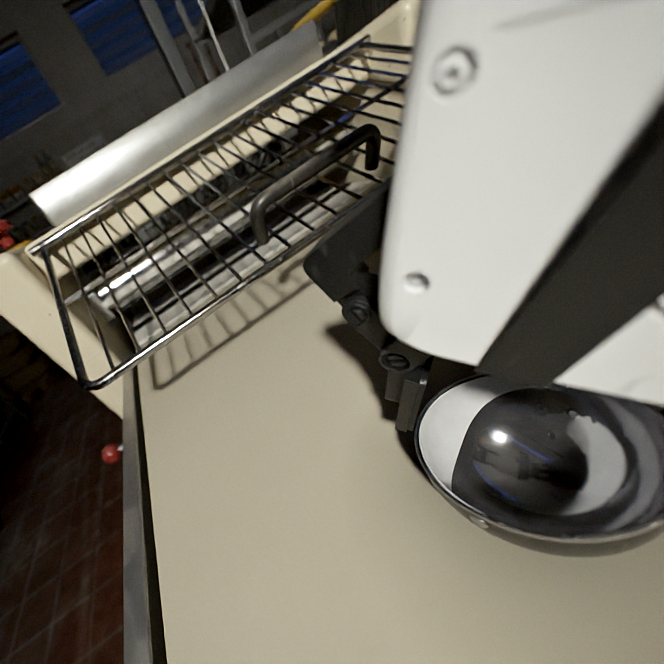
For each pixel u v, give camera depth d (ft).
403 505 0.459
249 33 3.214
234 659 0.419
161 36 4.038
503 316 0.197
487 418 0.452
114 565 4.162
